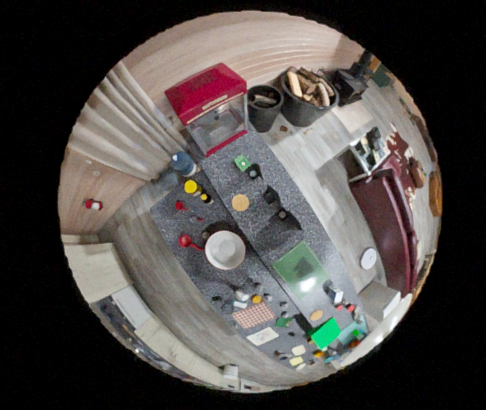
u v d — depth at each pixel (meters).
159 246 2.066
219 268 1.067
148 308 1.832
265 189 1.029
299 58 1.399
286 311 1.132
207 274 1.164
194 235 1.193
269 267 0.981
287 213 0.986
